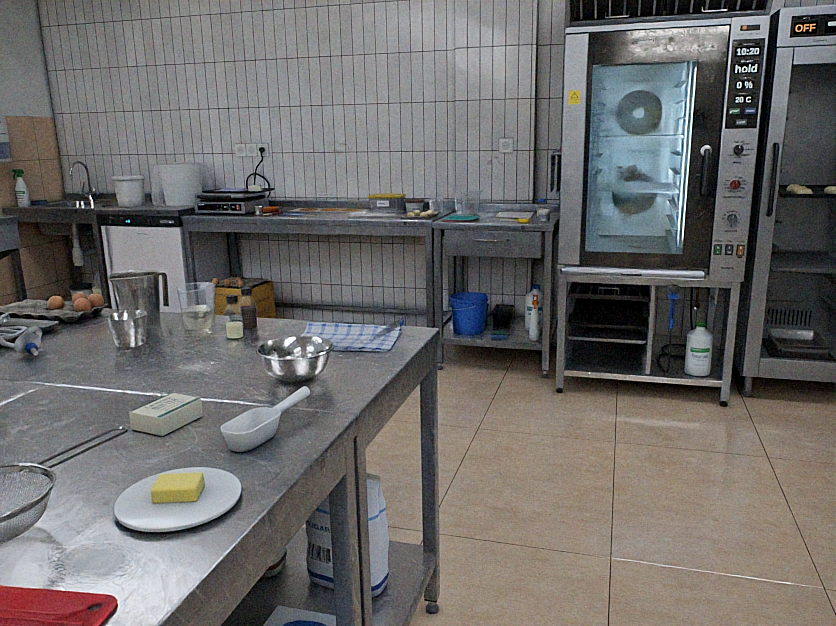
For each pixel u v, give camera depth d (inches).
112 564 32.90
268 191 191.08
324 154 184.00
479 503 102.74
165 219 175.22
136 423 47.79
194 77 188.78
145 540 34.90
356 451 51.36
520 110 164.80
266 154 188.15
